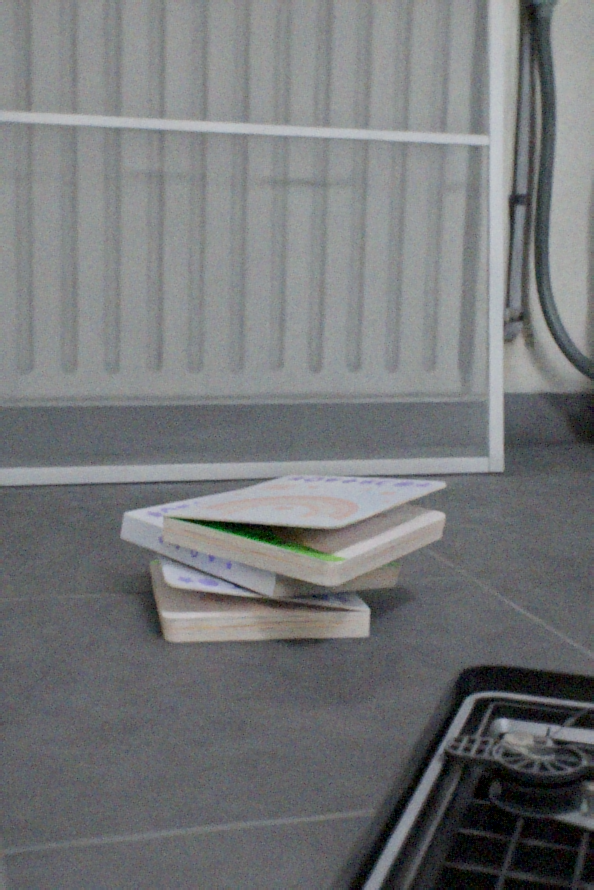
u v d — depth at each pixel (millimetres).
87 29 1570
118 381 1599
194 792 728
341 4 1657
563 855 632
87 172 1578
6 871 634
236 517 987
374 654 975
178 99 1605
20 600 1091
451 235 1713
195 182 1615
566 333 1901
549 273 1889
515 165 1922
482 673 804
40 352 1572
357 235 1677
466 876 610
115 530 1351
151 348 1609
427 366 1712
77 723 824
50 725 820
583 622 1071
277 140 1642
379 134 1672
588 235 1973
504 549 1314
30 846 660
